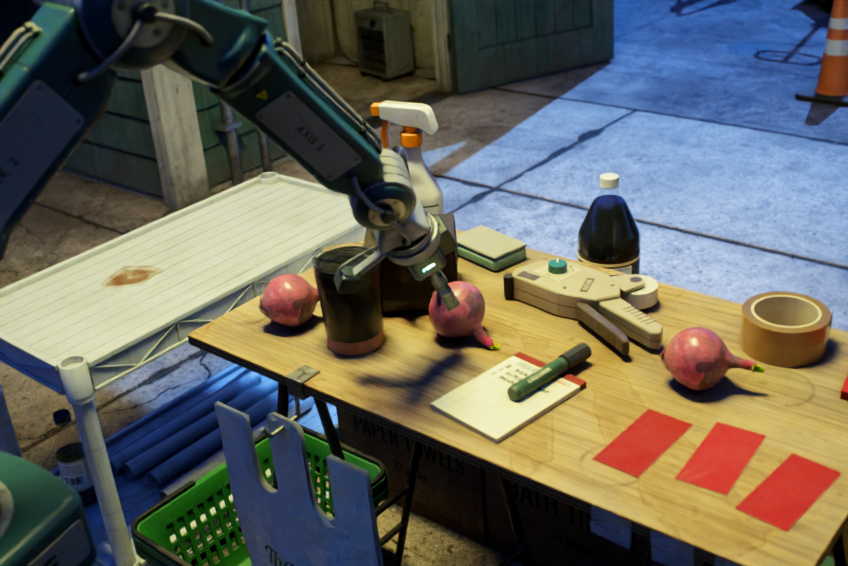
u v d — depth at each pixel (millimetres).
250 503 1394
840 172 3672
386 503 1797
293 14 4003
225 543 1983
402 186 1094
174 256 2133
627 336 1299
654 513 992
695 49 5307
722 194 3567
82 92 841
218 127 3803
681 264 3107
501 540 2016
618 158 3954
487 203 3645
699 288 2961
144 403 2622
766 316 1274
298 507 1320
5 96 803
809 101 4420
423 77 5181
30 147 825
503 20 4818
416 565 2016
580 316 1320
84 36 827
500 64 4886
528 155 4053
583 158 3981
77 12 820
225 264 2079
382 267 1359
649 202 3549
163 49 864
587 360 1254
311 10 5455
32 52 817
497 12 4787
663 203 3533
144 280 2039
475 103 4721
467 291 1293
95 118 856
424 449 2058
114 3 820
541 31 4941
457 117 4553
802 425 1101
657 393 1178
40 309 1957
